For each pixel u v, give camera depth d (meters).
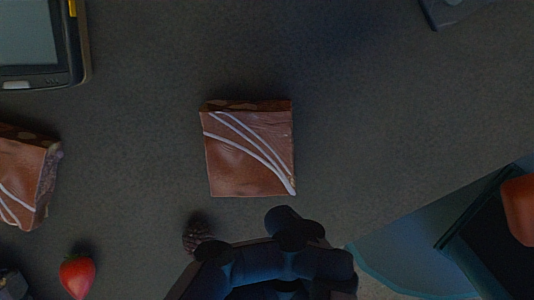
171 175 0.301
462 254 0.950
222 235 0.312
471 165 0.296
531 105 0.285
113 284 0.324
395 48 0.277
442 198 1.002
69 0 0.249
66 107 0.290
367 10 0.271
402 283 1.060
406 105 0.286
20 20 0.250
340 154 0.295
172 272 0.321
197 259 0.160
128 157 0.298
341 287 0.166
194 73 0.283
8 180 0.279
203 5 0.272
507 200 0.125
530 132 0.289
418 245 1.034
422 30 0.273
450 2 0.256
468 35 0.274
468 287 1.061
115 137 0.295
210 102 0.284
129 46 0.279
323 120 0.289
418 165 0.296
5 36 0.253
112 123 0.292
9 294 0.290
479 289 0.861
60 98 0.288
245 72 0.282
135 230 0.312
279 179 0.277
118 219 0.310
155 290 0.325
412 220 1.018
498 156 0.294
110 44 0.279
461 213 1.011
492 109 0.286
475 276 0.882
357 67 0.280
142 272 0.321
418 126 0.289
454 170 0.297
